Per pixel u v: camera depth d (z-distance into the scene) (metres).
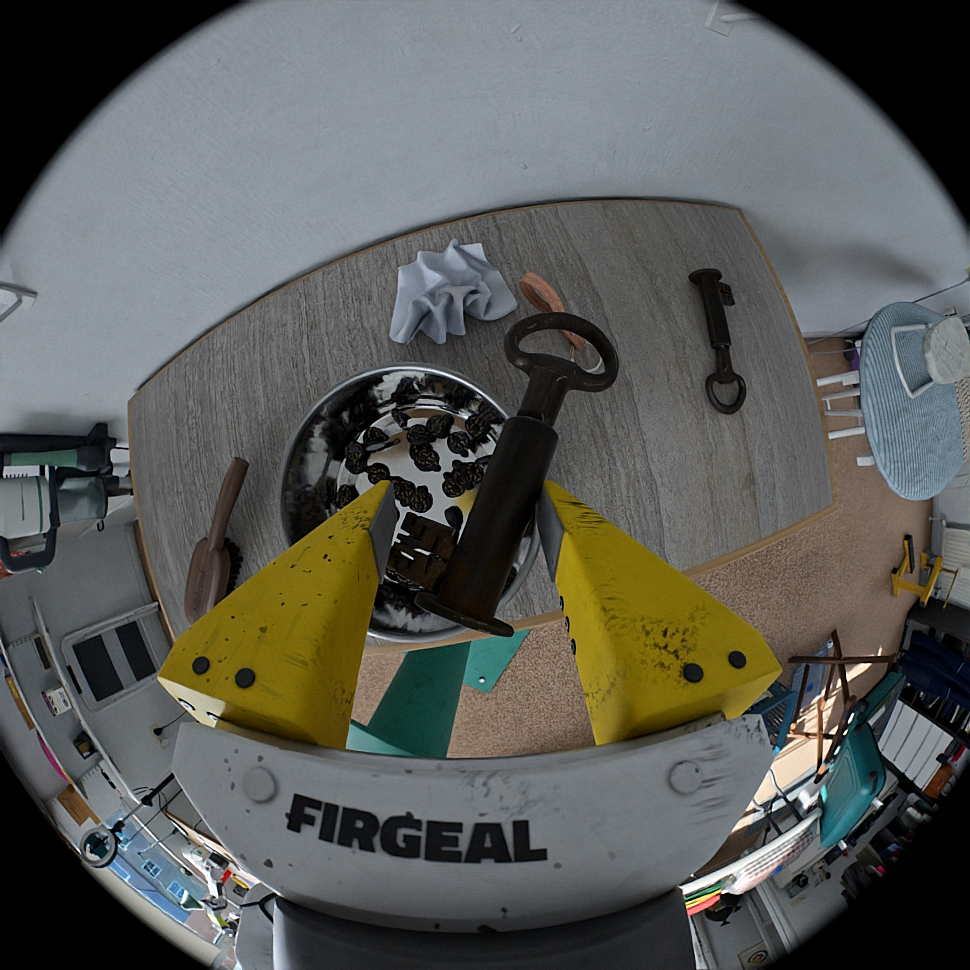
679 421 0.289
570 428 0.295
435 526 0.127
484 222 0.286
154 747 0.826
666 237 0.275
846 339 0.982
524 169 0.237
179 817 0.590
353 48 0.062
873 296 0.463
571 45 0.079
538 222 0.283
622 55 0.081
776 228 0.303
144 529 0.331
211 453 0.316
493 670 1.151
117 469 0.551
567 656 1.148
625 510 0.297
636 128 0.171
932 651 0.613
